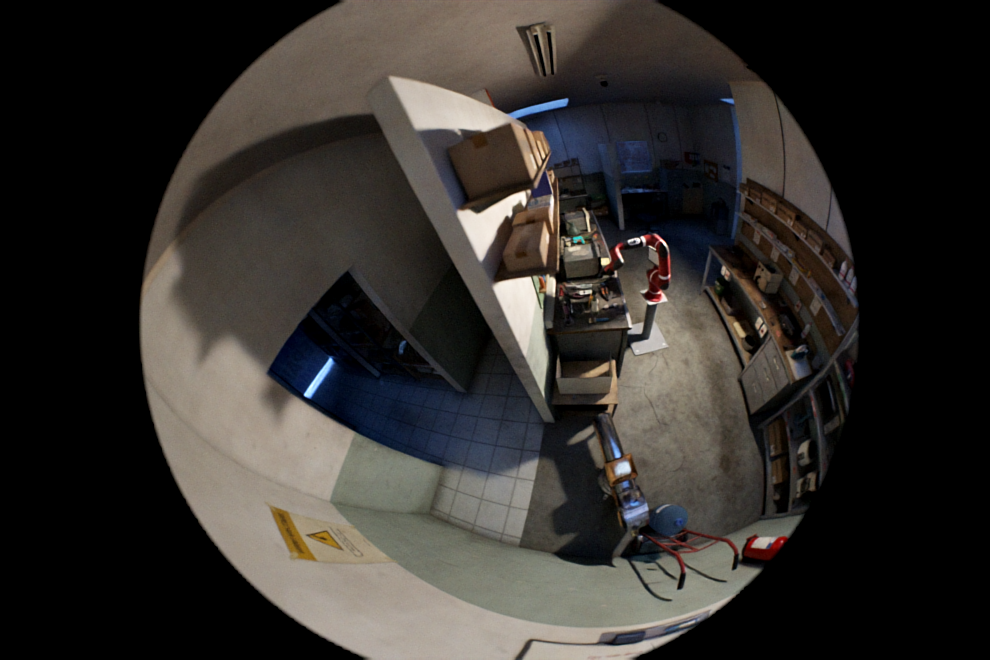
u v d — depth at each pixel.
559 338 1.952
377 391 3.433
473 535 1.397
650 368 2.054
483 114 0.937
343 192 1.220
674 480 1.161
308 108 0.380
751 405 1.012
